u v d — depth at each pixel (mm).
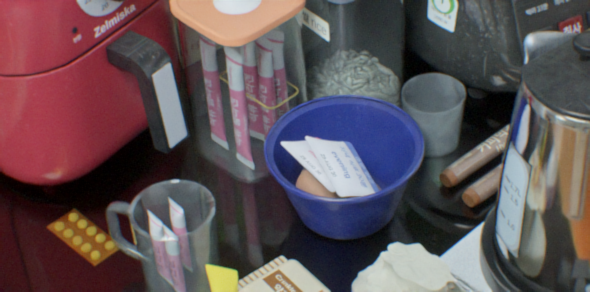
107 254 1336
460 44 1421
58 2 1255
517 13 1370
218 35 1278
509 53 1400
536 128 1122
